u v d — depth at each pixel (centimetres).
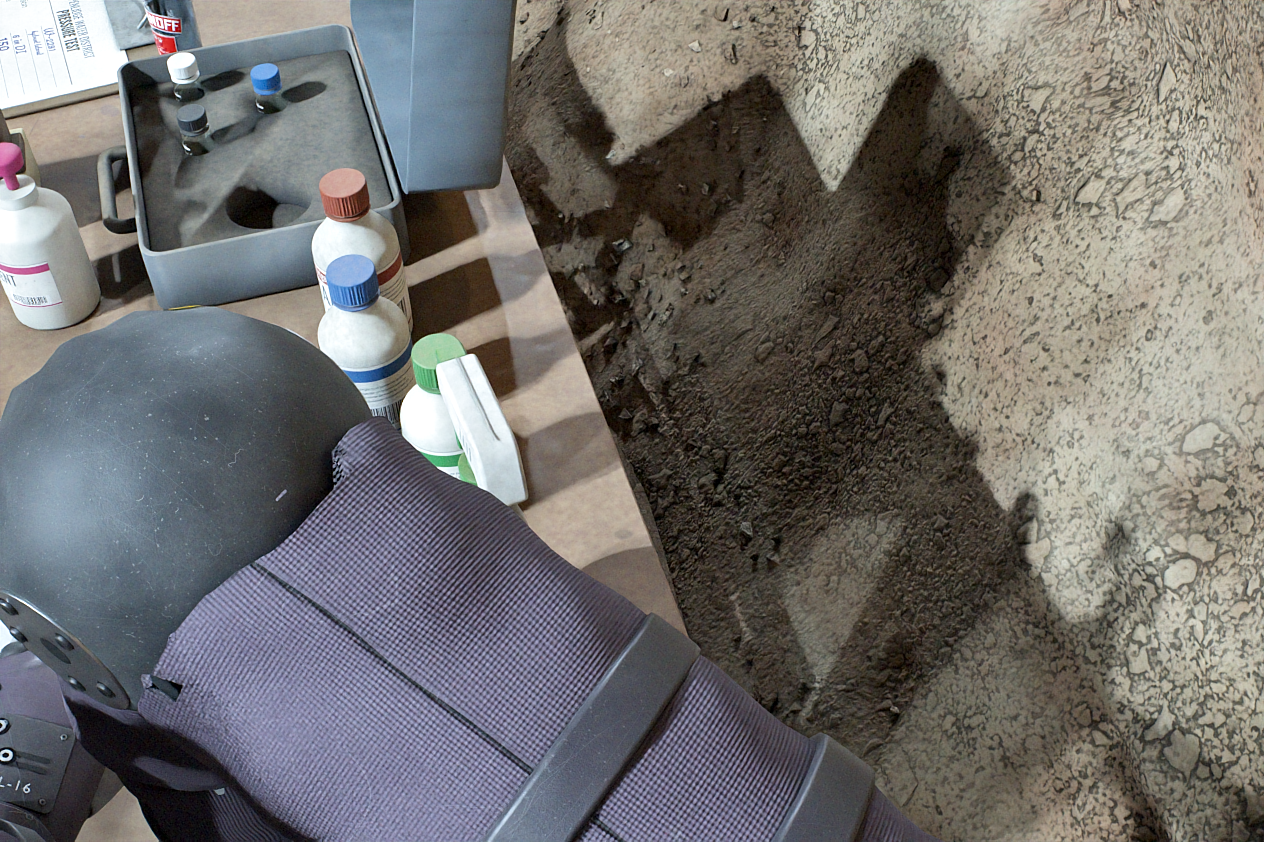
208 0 162.7
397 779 36.7
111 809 101.2
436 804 36.6
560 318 129.6
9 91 152.4
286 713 37.0
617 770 36.6
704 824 36.7
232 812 51.5
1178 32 151.5
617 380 226.9
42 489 37.3
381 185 135.7
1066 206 162.6
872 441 183.3
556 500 116.7
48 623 37.9
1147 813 142.1
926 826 164.2
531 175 239.6
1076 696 151.5
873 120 195.6
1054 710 153.5
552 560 39.9
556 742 36.5
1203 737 137.3
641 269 229.3
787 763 38.6
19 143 136.9
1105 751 147.4
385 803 37.0
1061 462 155.8
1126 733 144.9
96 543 36.9
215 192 135.9
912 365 179.2
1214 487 139.7
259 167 138.0
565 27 249.6
